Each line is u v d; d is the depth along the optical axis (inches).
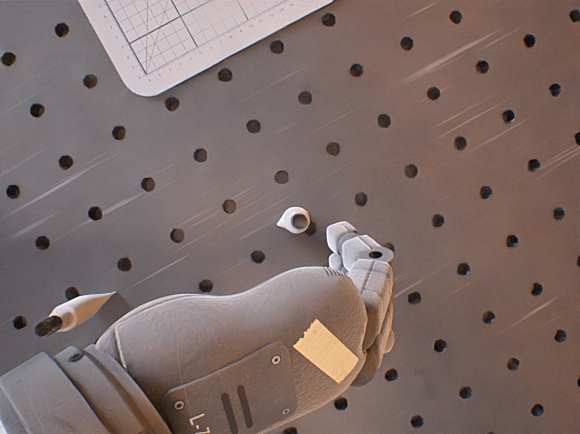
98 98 12.73
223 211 13.00
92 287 12.83
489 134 13.42
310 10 12.95
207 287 13.49
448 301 13.45
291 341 4.72
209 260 13.01
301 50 13.04
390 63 13.20
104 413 3.51
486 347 13.55
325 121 13.12
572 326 13.70
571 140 13.58
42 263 12.73
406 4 13.20
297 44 13.03
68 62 12.66
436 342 13.94
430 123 13.31
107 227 12.82
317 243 13.18
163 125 12.86
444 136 13.34
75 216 12.76
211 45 12.80
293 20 12.92
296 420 13.25
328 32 13.08
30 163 12.66
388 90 13.21
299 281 4.98
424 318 13.41
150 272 12.92
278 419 5.06
